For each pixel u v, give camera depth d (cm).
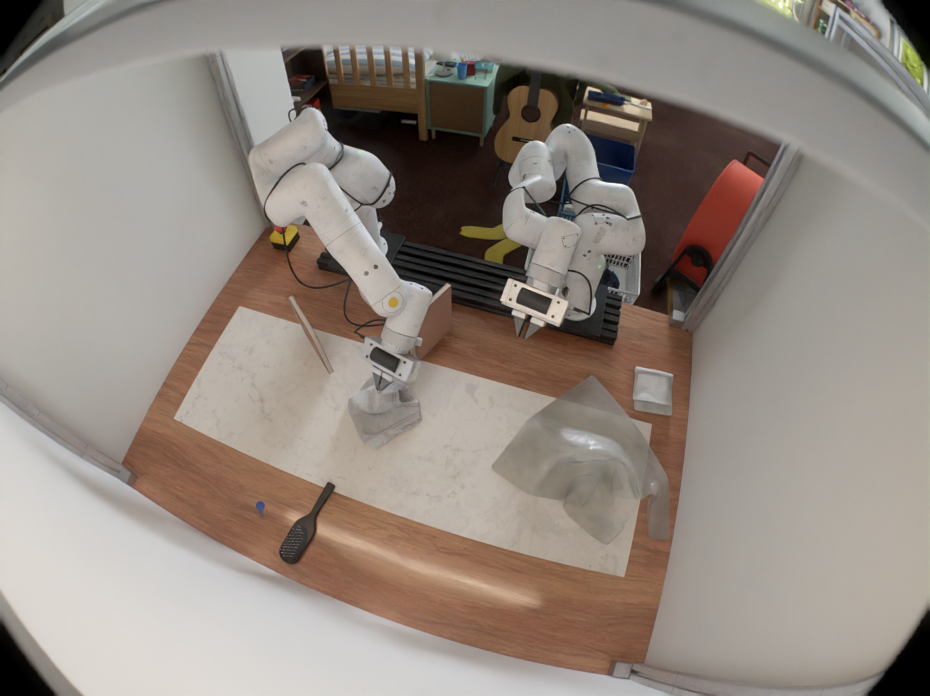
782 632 41.5
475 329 125.1
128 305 95.4
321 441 107.5
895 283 39.1
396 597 88.6
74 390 81.6
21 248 58.6
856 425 43.2
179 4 5.9
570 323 120.8
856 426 43.1
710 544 74.9
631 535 95.3
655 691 58.5
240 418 110.0
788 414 62.3
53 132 57.1
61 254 70.4
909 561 23.5
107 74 64.6
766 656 41.9
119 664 11.4
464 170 278.1
